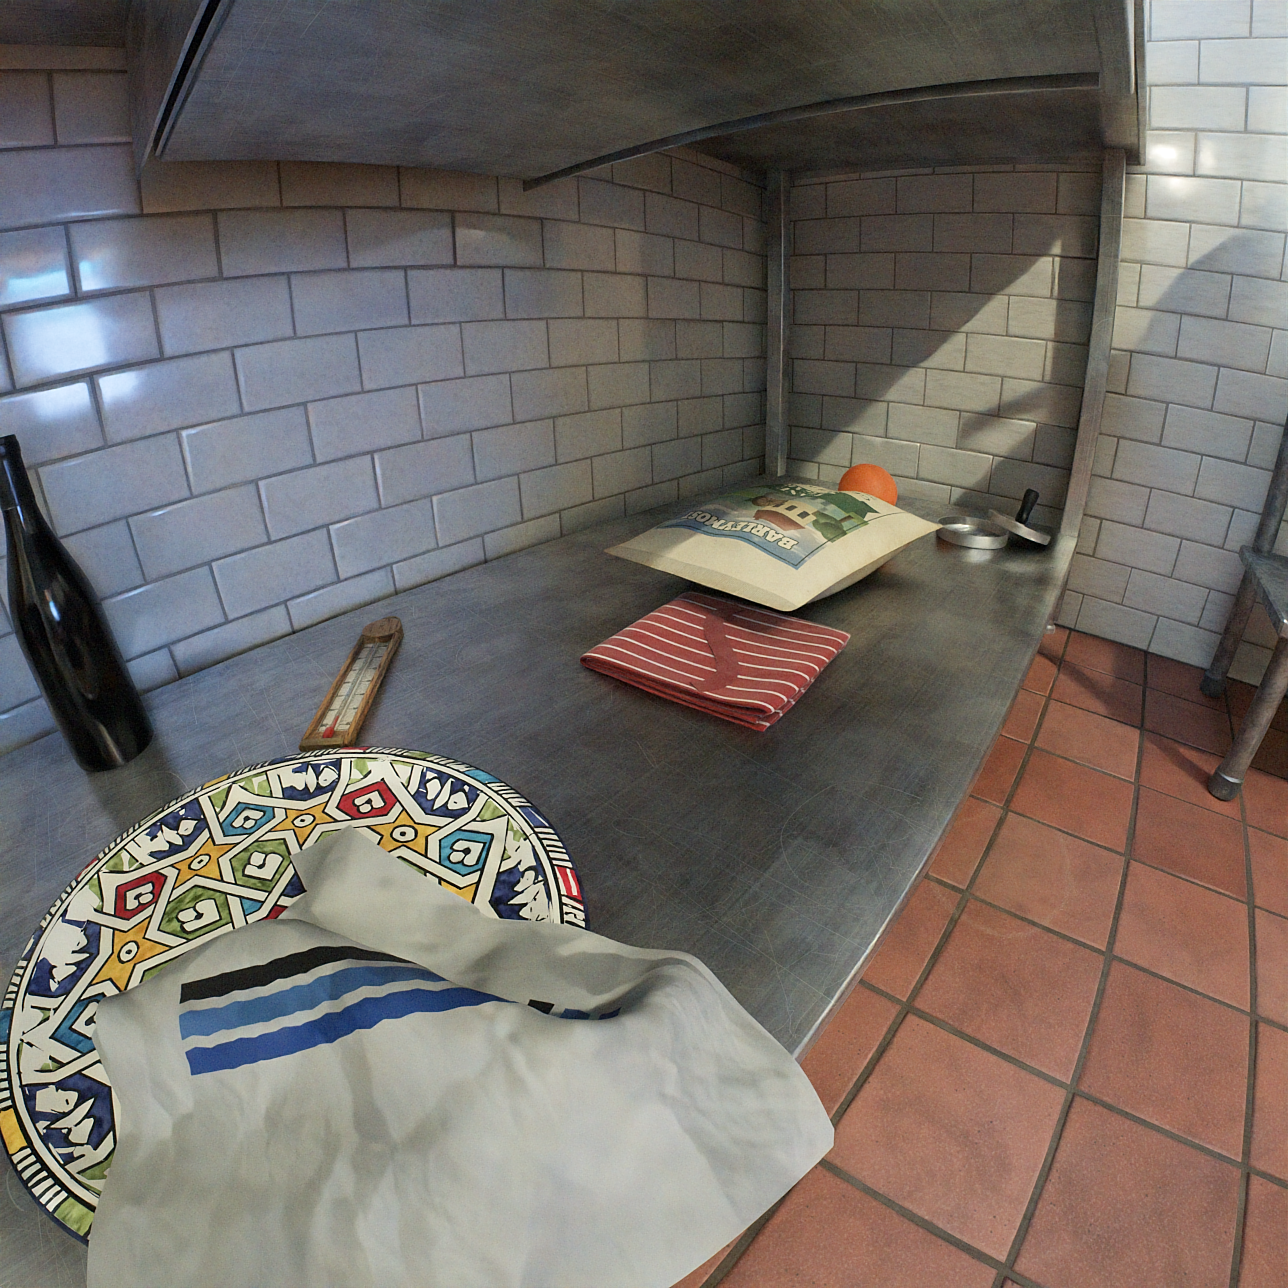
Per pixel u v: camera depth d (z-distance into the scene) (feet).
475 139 1.569
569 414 3.072
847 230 3.459
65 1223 0.431
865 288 3.562
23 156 1.073
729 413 4.076
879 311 3.562
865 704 1.674
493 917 1.010
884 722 1.590
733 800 1.352
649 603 2.346
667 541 2.309
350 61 0.951
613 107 1.399
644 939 1.024
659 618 2.119
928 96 1.176
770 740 1.548
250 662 2.007
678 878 1.153
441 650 2.051
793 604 1.902
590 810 1.339
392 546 2.553
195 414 1.778
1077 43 0.787
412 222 2.113
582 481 3.278
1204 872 1.660
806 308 3.891
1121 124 1.842
